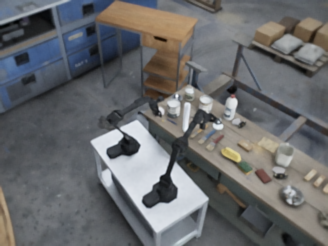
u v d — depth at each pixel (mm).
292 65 4914
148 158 2781
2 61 3589
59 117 3977
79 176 3386
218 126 2776
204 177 3161
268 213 2362
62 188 3279
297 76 4726
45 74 4079
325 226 2161
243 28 5639
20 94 3970
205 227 3039
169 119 2844
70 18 3924
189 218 2931
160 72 3894
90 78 4532
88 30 4207
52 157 3547
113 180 3137
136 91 4374
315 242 2178
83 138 3753
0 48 3523
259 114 4140
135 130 3006
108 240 2921
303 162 2564
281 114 4154
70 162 3508
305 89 4523
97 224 3023
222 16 5915
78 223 3024
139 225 2868
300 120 3709
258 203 2394
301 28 5095
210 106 2861
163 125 2790
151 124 2917
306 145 3800
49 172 3409
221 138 2693
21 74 3857
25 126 3853
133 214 2939
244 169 2452
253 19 5872
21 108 4064
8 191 3235
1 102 3857
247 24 5740
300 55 4724
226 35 5461
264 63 4929
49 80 4170
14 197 3191
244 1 6363
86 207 3140
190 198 2523
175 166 2732
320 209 2278
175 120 2838
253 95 4115
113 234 2961
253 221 2853
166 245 2752
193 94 2972
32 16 4028
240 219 2864
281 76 4715
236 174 2457
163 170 2699
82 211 3110
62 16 3833
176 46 3527
